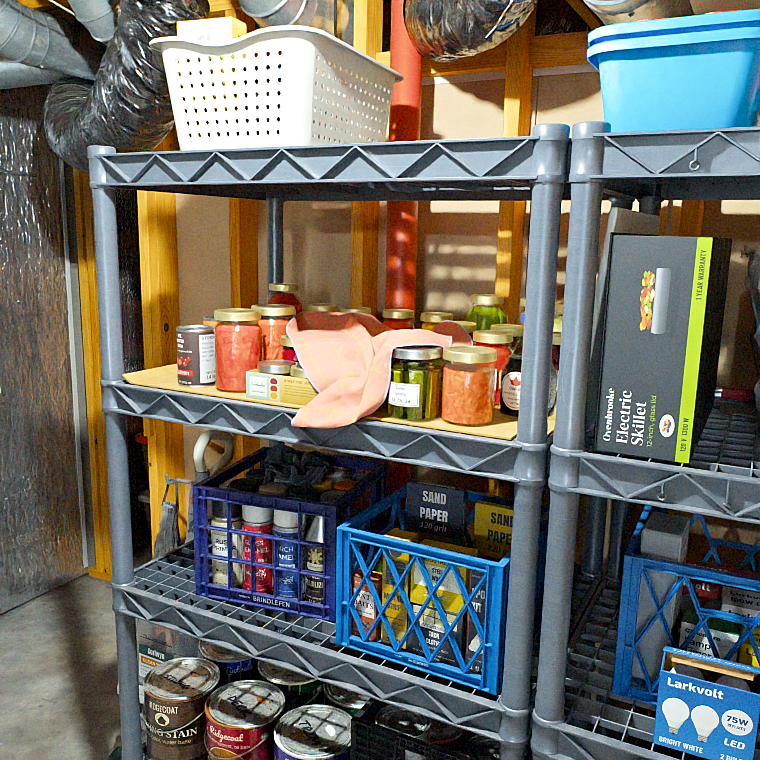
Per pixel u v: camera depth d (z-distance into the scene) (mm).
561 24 2456
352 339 1374
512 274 1816
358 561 1317
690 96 962
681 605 1389
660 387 1028
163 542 2318
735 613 1265
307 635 1406
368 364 1271
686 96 964
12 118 3075
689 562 1426
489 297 1559
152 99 1806
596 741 1122
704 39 923
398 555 1308
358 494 1523
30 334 3264
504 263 1804
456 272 1960
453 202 1932
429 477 2098
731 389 1438
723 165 929
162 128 1916
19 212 3154
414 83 1757
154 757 1639
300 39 1232
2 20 2022
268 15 1686
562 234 1817
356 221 1972
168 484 2257
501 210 1786
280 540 1454
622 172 985
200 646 1809
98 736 2531
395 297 1853
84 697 2739
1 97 3023
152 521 2517
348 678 1339
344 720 1544
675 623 1252
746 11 898
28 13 2085
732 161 924
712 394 1325
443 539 1495
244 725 1521
